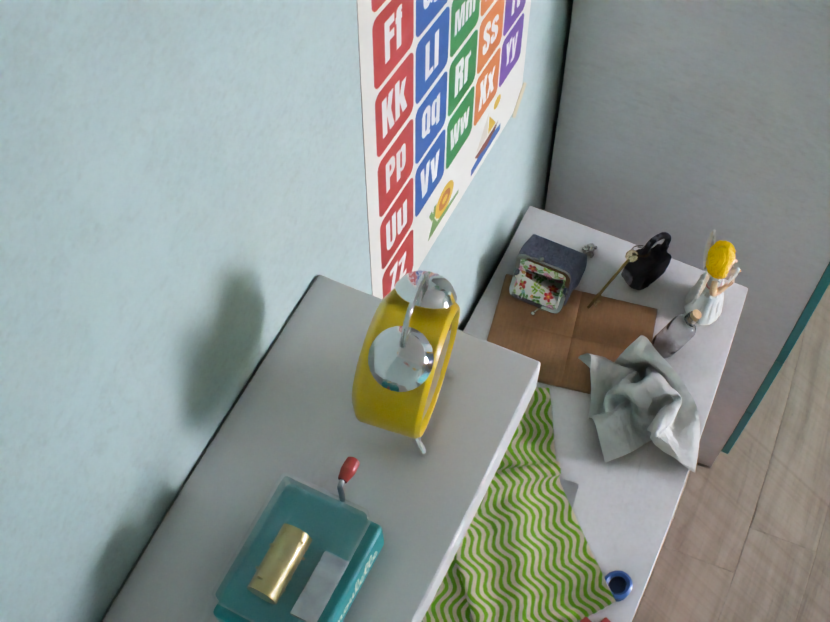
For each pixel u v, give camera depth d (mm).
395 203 901
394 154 847
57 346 461
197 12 471
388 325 611
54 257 433
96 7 391
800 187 1339
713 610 1881
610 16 1267
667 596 1904
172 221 531
